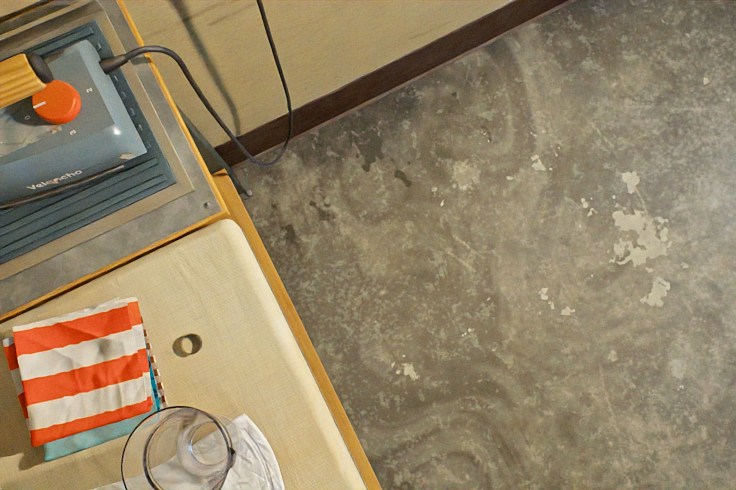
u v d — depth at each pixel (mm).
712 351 1606
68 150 698
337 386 1597
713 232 1638
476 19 1528
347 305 1619
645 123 1669
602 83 1681
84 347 724
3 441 726
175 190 765
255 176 1656
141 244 763
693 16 1699
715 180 1653
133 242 764
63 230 756
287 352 737
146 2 906
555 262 1631
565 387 1597
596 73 1684
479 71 1685
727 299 1620
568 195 1649
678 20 1698
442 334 1611
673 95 1677
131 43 790
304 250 1635
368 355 1605
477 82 1682
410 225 1641
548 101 1676
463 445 1582
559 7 1699
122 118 710
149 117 775
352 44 1332
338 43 1298
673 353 1606
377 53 1436
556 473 1575
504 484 1572
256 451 723
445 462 1577
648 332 1611
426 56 1581
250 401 730
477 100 1677
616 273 1627
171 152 770
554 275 1627
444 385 1597
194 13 980
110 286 744
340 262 1631
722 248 1634
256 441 724
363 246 1635
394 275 1627
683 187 1651
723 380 1599
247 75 1241
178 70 1109
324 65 1362
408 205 1647
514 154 1661
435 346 1608
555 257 1632
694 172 1655
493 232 1639
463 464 1577
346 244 1636
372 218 1643
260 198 1649
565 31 1696
